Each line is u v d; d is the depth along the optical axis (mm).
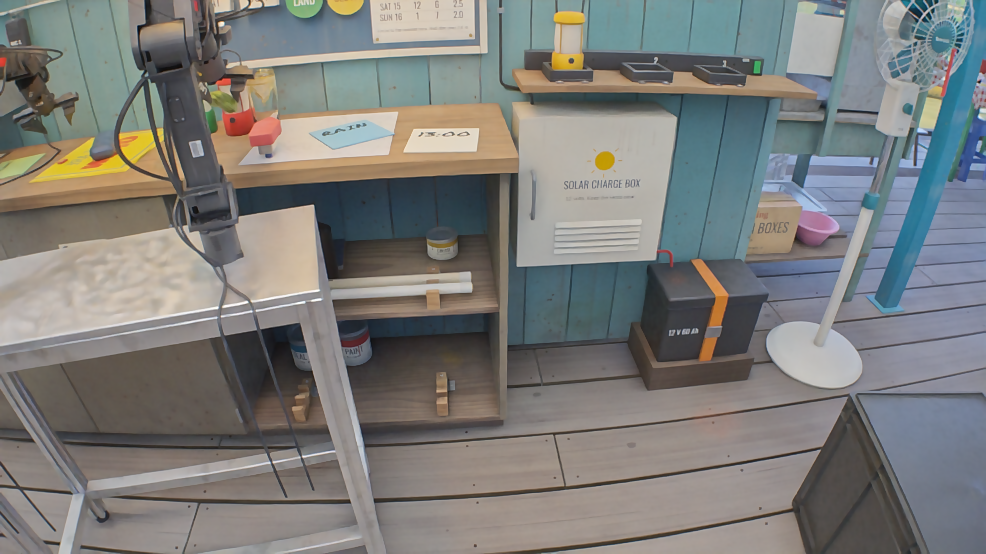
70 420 1379
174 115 698
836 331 1944
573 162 1367
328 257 1341
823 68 1548
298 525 1302
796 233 2112
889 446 959
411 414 1509
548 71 1245
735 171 1589
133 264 858
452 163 1067
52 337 688
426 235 1495
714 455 1486
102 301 763
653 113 1348
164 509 1309
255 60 1281
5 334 685
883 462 927
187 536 1247
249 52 1268
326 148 1130
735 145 1542
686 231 1688
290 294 782
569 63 1236
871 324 1973
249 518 1309
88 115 1306
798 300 2125
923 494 850
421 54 1316
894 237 2597
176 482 1248
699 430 1569
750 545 1232
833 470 1142
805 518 1232
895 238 2588
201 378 1325
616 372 1793
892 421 1014
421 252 1536
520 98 1421
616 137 1340
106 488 1193
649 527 1299
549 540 1280
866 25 1529
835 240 2065
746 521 1294
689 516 1319
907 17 1278
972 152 3250
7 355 677
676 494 1381
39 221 1046
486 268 1463
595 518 1330
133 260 869
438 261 1494
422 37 1296
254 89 1131
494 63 1365
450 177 1525
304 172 1047
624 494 1390
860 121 1655
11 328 698
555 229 1466
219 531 1268
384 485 1418
